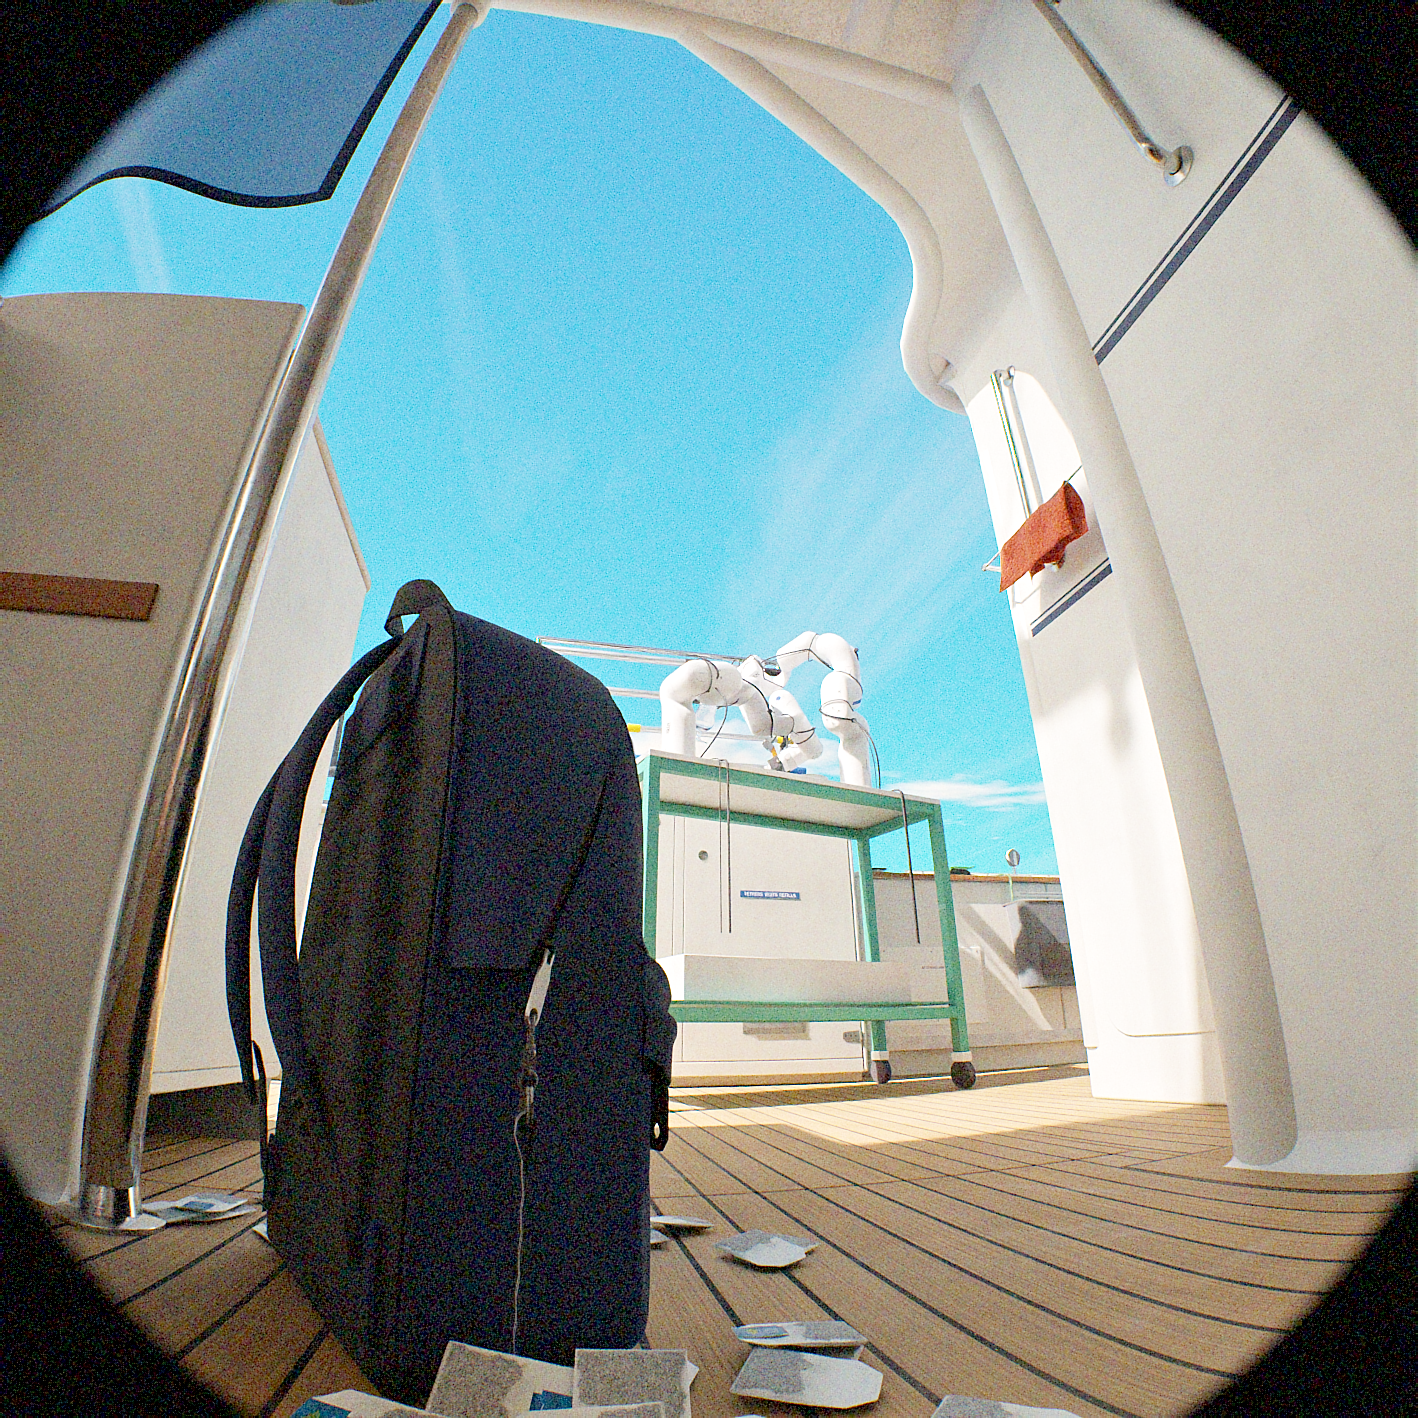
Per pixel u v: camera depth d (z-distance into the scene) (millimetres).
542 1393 240
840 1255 497
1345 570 634
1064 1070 2236
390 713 445
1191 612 826
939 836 2075
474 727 381
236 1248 442
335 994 426
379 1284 275
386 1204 287
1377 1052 552
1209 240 798
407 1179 290
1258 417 738
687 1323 375
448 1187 297
